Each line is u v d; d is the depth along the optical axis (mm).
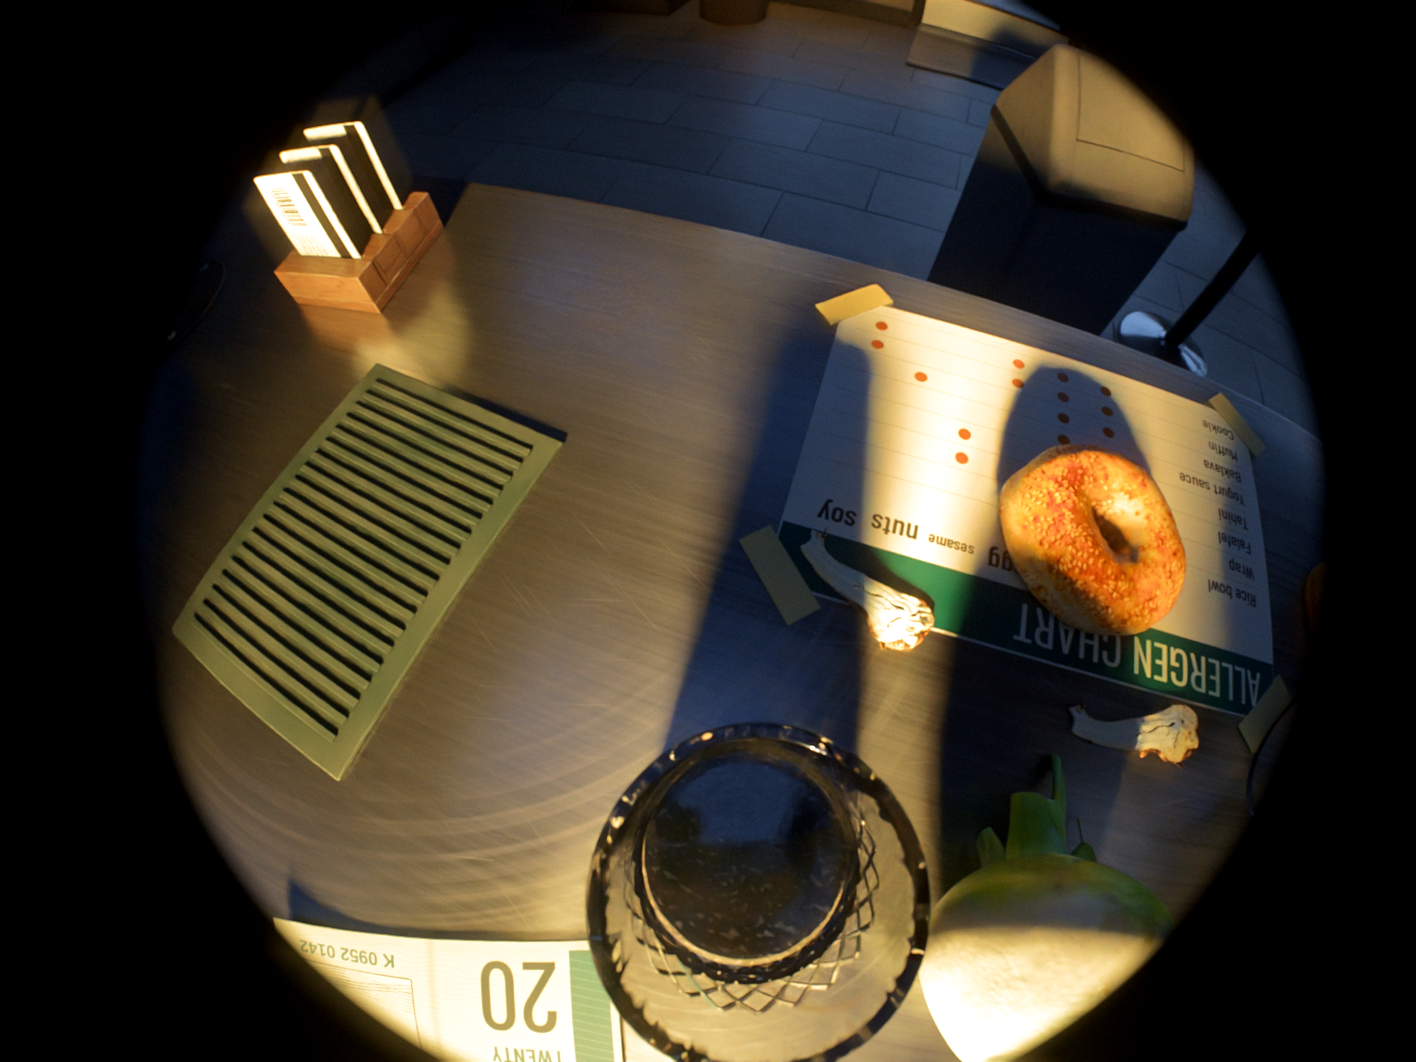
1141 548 225
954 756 216
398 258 321
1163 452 284
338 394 291
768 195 1824
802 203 1809
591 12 2663
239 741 209
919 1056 167
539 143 1974
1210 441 289
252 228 369
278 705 214
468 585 244
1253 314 1700
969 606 244
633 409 289
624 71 2265
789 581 247
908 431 285
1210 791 207
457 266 338
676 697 225
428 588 240
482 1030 167
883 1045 170
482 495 261
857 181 1880
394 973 173
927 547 256
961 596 246
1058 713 224
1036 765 215
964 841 202
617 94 2158
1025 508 240
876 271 340
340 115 1915
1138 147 815
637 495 266
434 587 240
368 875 190
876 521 261
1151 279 1724
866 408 291
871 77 2291
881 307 324
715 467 274
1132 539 231
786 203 1806
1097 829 203
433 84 2272
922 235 1752
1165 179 834
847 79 2269
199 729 209
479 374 298
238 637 225
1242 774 209
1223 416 298
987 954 134
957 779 213
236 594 235
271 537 249
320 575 241
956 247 1277
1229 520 266
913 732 221
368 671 223
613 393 293
